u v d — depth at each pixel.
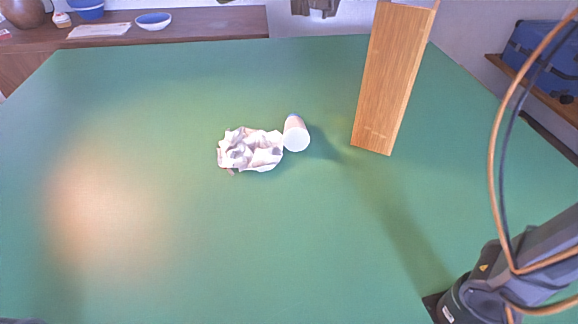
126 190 0.603
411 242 0.520
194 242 0.518
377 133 0.654
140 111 0.807
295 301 0.447
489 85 2.006
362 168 0.652
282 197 0.592
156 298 0.448
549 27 1.505
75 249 0.506
